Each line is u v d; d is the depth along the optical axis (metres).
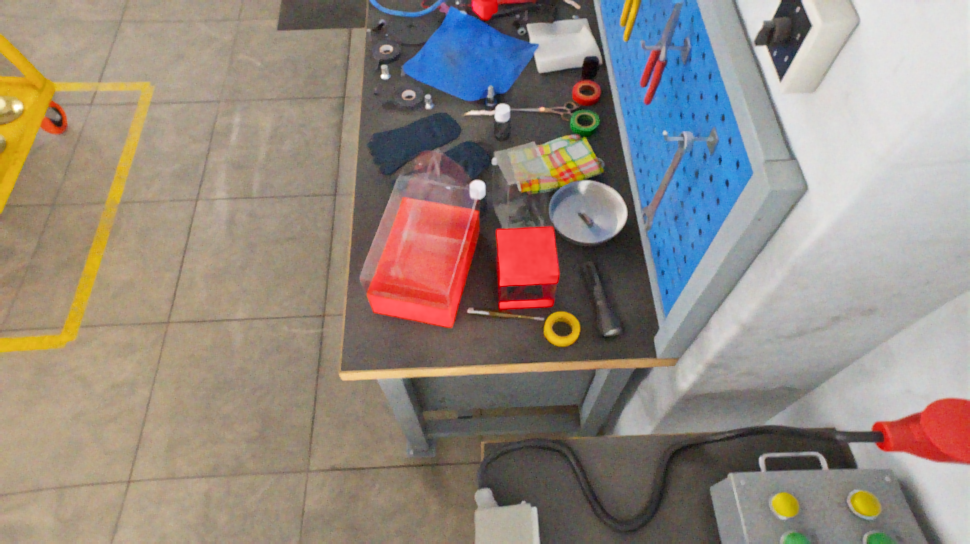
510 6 1.555
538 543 0.896
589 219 1.201
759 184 0.668
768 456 0.925
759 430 0.907
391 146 1.323
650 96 0.944
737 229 0.728
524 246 1.055
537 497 0.968
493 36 1.497
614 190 1.265
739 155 0.737
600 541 0.936
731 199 0.766
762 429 0.898
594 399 1.431
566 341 1.079
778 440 1.009
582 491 0.972
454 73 1.437
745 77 0.727
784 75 0.619
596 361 1.084
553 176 1.268
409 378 1.361
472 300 1.142
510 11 1.531
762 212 0.681
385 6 1.560
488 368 1.088
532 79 1.427
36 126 2.212
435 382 1.420
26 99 2.274
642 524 0.937
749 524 0.840
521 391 1.506
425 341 1.102
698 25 0.851
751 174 0.708
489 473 0.987
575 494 0.970
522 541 0.893
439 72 1.439
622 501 0.964
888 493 0.860
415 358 1.086
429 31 1.505
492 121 1.364
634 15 1.021
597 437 1.018
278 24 2.718
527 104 1.388
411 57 1.468
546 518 0.953
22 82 2.303
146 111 2.473
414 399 1.444
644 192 1.152
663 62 0.893
